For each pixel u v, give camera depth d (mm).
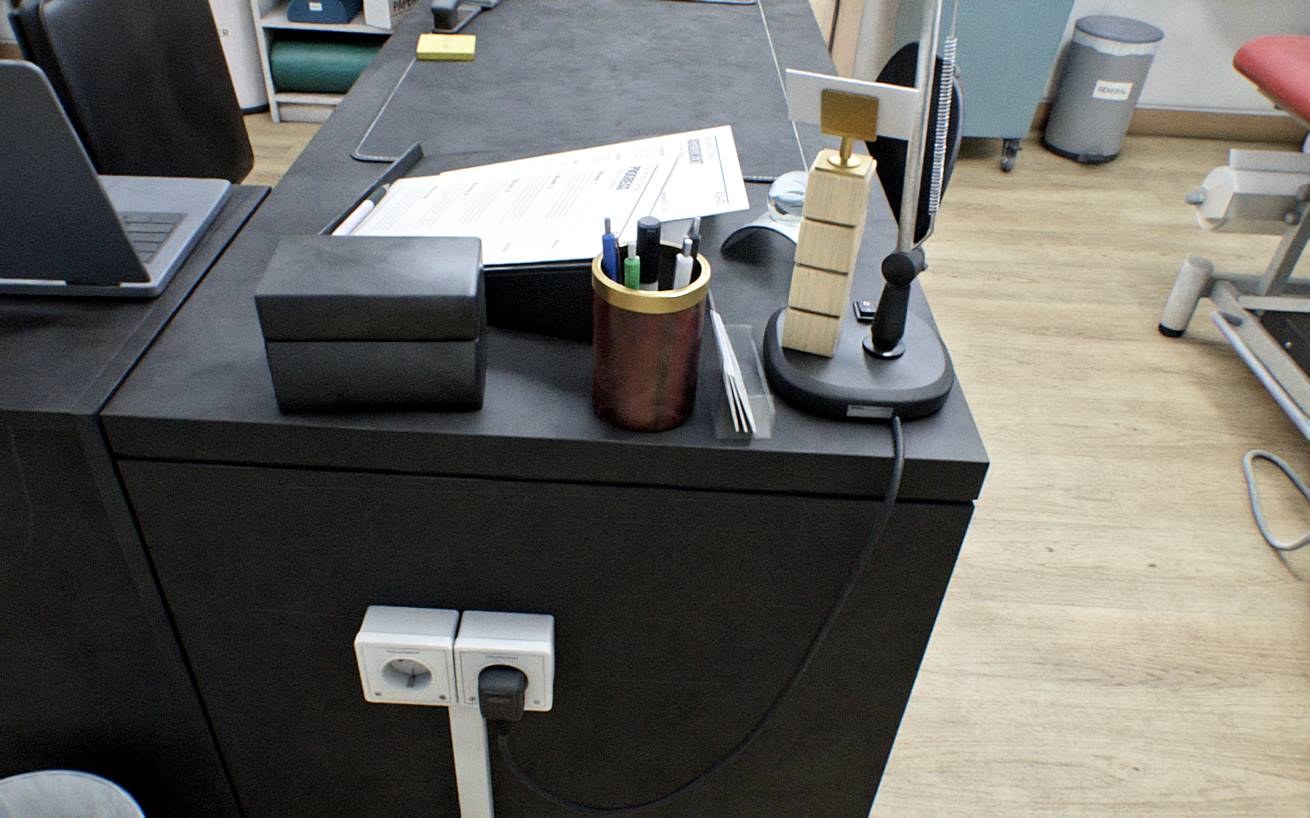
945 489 741
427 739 953
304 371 709
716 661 870
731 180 871
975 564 1678
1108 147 3101
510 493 755
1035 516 1783
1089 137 3079
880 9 3133
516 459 734
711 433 735
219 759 984
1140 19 3130
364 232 913
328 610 843
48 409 721
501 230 860
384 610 834
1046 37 2782
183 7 1305
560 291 802
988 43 2792
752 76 1375
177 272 884
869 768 962
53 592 849
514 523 774
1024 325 2313
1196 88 3257
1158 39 2911
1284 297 2167
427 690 842
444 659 816
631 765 970
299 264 705
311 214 986
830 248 722
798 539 776
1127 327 2329
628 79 1341
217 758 982
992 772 1359
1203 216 2145
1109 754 1391
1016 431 1983
